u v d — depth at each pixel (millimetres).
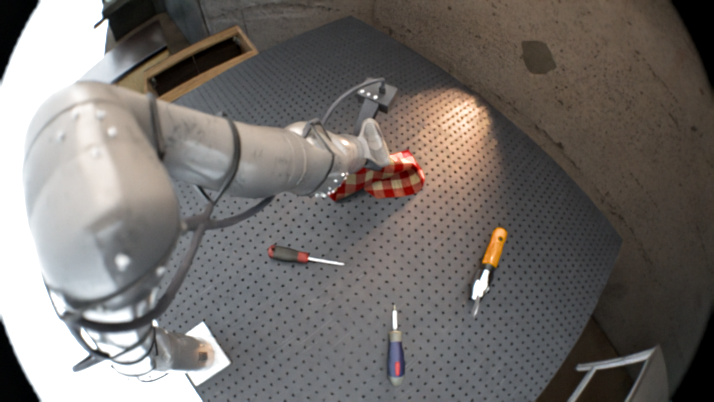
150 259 107
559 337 630
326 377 603
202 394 554
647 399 469
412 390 589
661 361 557
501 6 979
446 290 705
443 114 978
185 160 192
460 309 682
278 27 1732
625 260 1057
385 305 688
